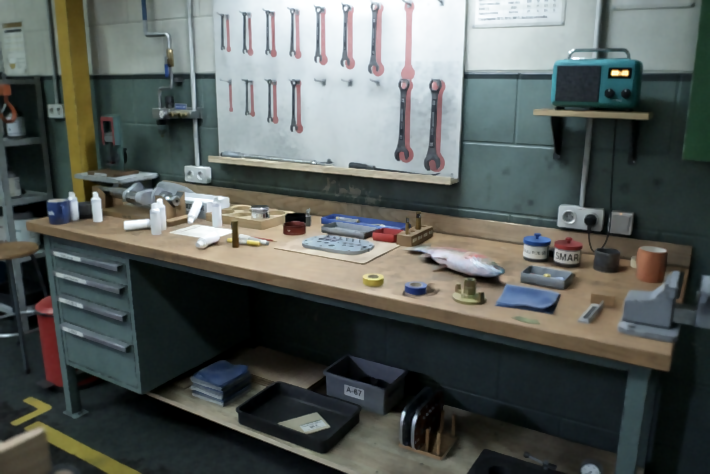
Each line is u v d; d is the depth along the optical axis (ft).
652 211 6.310
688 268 6.149
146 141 10.134
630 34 6.065
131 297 7.433
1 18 11.596
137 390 7.788
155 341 7.841
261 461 7.769
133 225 7.551
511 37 6.686
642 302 4.543
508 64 6.767
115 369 7.948
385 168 7.801
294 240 7.111
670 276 4.579
